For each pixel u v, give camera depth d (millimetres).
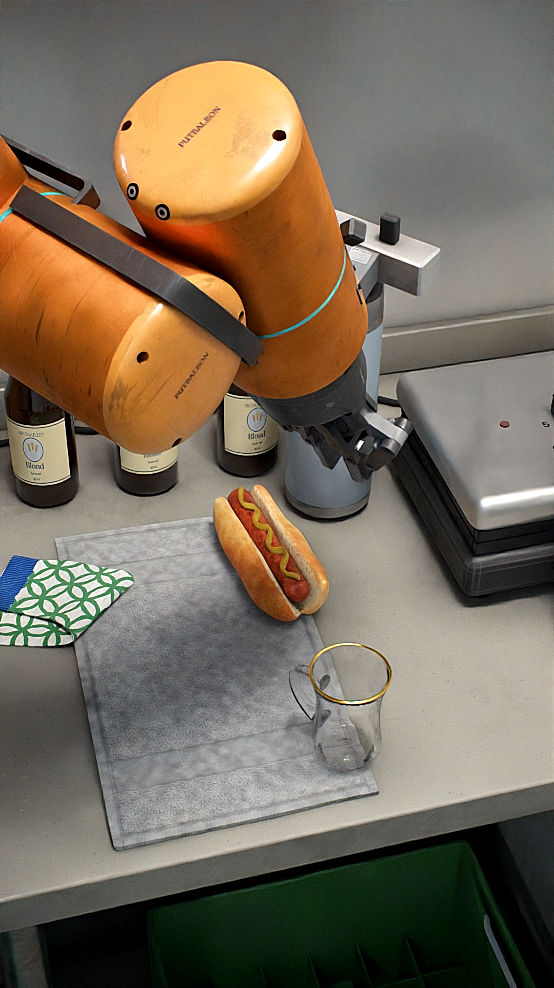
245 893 1704
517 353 1484
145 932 1959
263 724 1070
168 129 689
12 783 1030
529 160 1358
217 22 1189
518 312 1460
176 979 1780
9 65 1165
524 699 1100
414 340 1437
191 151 679
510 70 1292
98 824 1001
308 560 1148
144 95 708
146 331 663
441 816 1027
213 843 990
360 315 818
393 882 1775
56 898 965
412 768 1045
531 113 1326
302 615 1166
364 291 886
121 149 695
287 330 766
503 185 1368
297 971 1845
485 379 1242
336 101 1264
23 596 1180
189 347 689
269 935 1775
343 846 1017
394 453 902
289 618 1139
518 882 1961
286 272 724
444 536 1189
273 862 1007
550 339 1484
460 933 1839
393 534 1255
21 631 1150
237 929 1747
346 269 781
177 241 694
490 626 1164
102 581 1185
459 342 1454
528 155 1354
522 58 1288
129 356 663
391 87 1270
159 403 693
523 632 1159
